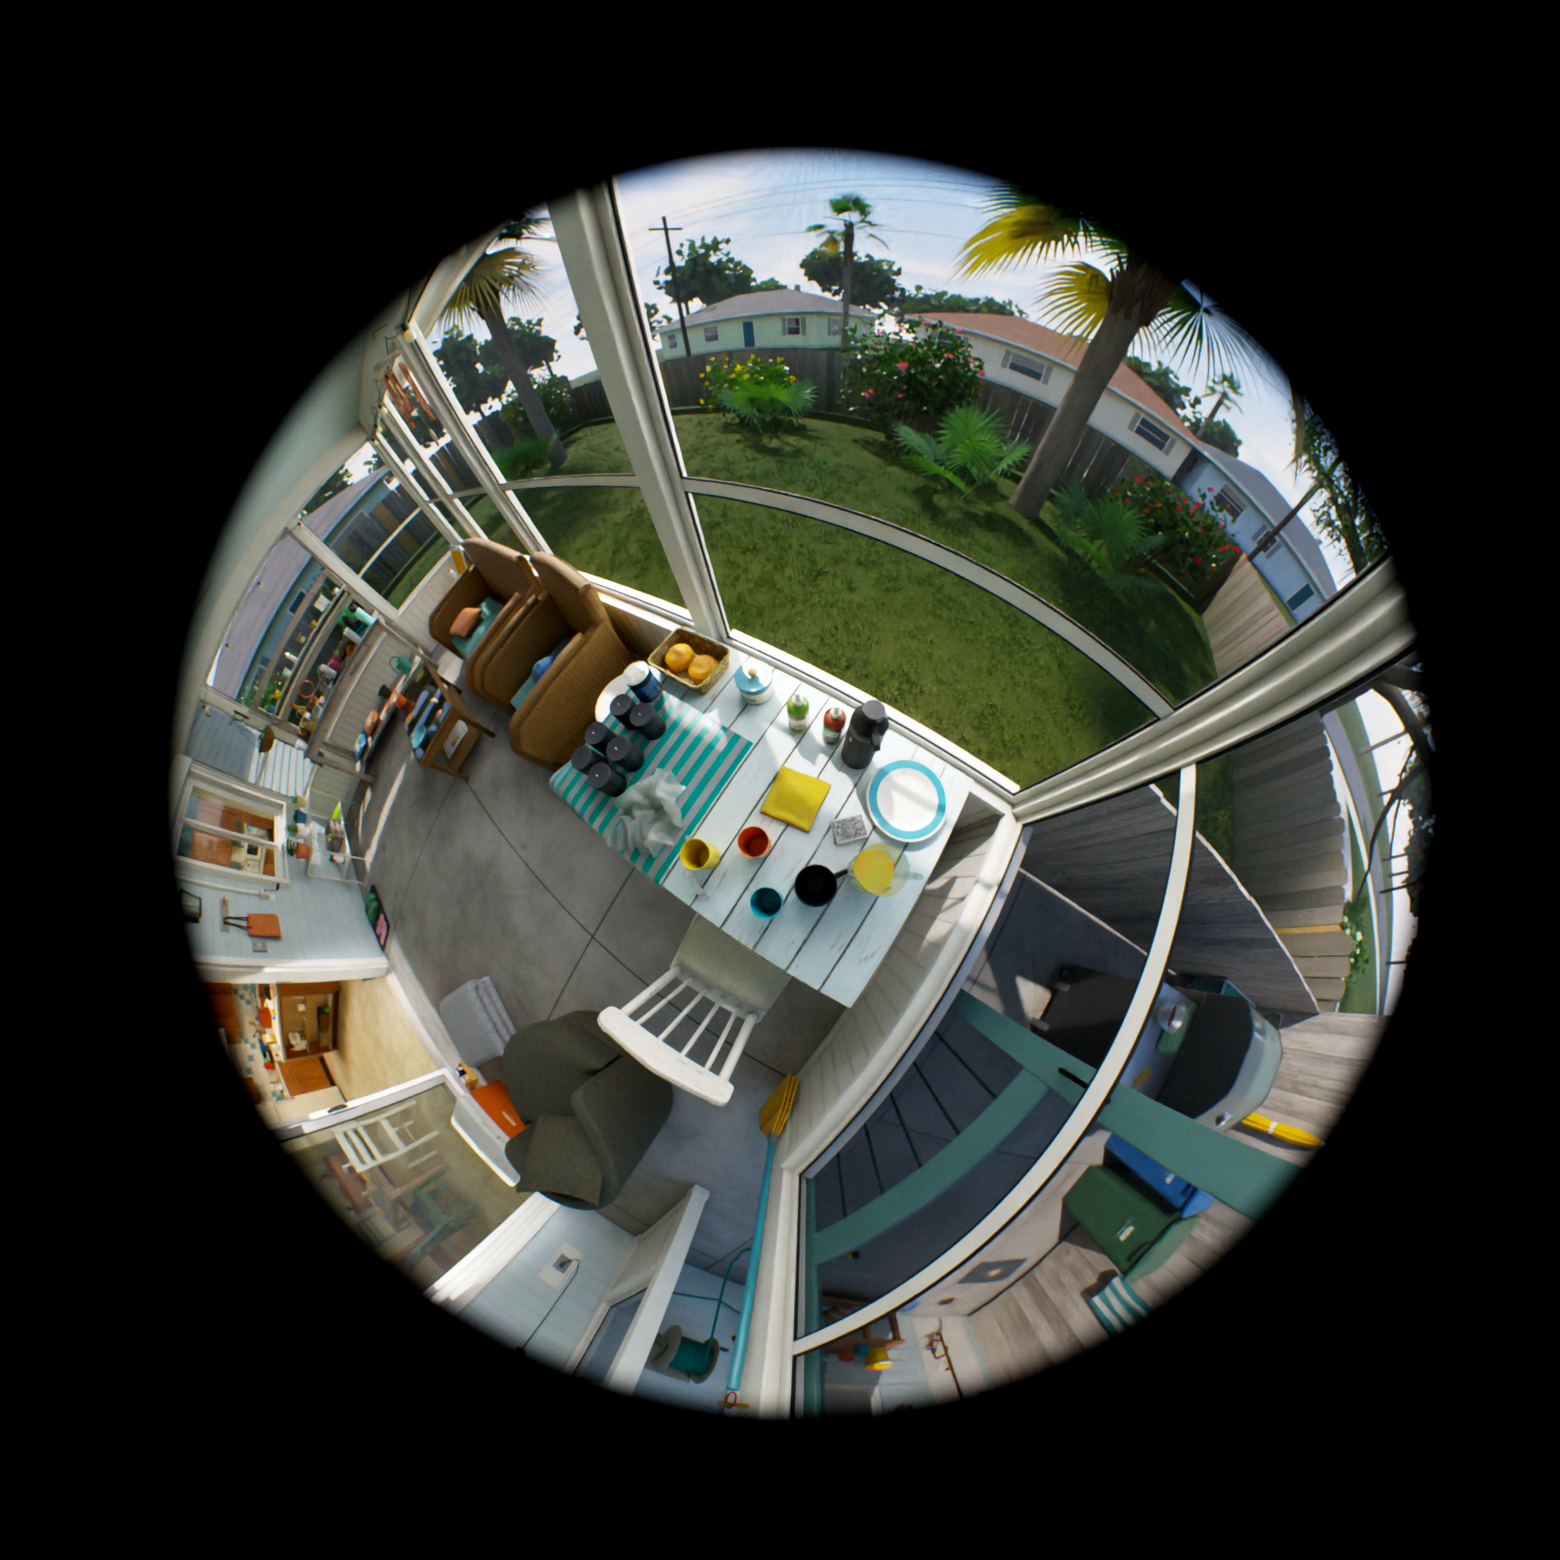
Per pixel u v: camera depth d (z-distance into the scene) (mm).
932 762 912
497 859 1560
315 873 953
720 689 989
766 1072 1260
